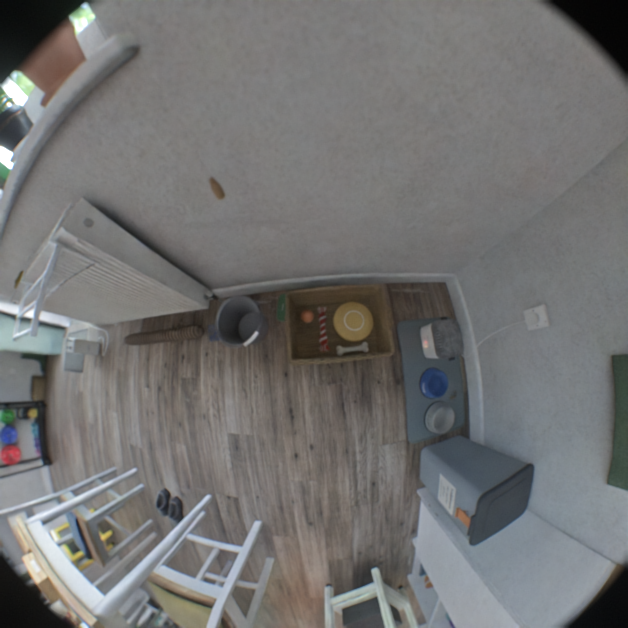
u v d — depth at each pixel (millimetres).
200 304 634
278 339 794
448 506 342
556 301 268
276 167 262
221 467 619
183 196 269
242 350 782
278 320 818
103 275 275
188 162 201
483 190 269
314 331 793
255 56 71
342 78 111
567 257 209
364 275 775
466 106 109
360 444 657
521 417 370
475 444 502
